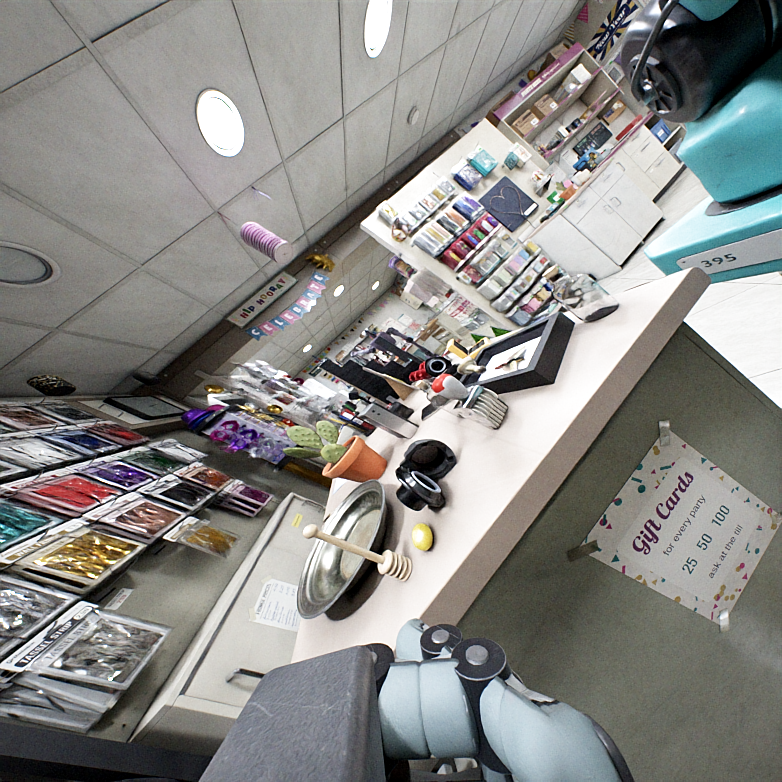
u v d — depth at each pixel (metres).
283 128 1.159
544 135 2.603
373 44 1.181
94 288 1.069
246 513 1.099
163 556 0.774
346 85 1.232
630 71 0.201
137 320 1.353
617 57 2.597
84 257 0.959
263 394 2.178
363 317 5.739
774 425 0.295
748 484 0.284
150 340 1.530
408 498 0.212
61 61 0.618
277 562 0.869
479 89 2.195
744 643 0.284
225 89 0.896
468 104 2.247
